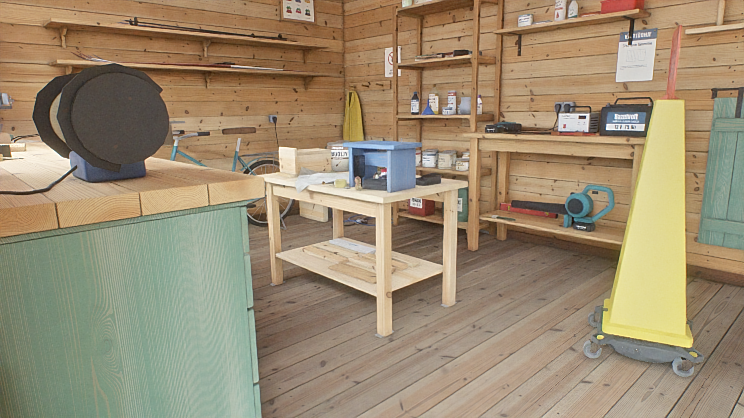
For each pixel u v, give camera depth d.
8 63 3.045
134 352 0.908
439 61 3.647
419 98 4.192
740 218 2.636
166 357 0.953
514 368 1.890
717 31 2.584
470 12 3.719
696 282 2.772
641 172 1.834
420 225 4.226
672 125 1.773
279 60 4.386
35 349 0.795
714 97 2.659
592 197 3.245
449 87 3.974
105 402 0.885
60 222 0.786
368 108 4.731
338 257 2.636
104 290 0.856
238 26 4.059
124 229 0.864
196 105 3.910
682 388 1.739
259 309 2.487
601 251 3.242
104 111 0.904
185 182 0.972
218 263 1.001
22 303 0.774
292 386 1.790
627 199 3.081
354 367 1.915
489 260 3.228
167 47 3.690
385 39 4.422
